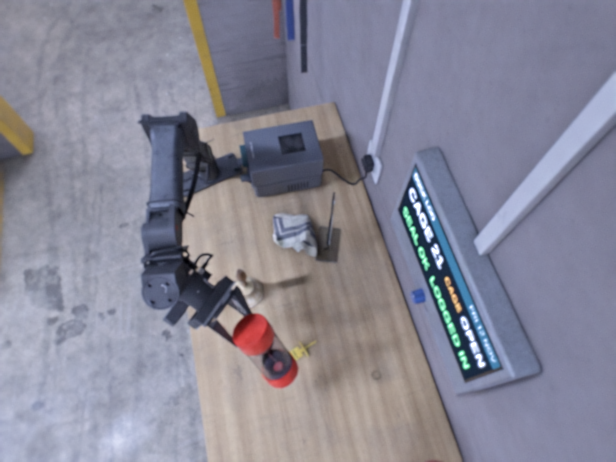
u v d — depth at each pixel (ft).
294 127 4.001
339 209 4.190
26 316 6.799
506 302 2.128
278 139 3.942
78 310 6.840
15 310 6.838
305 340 3.670
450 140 2.373
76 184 7.785
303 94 6.672
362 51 3.487
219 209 4.185
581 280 1.627
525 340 2.053
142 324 6.750
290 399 3.477
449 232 2.294
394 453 3.323
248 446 3.338
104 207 7.596
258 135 3.962
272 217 4.151
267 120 4.630
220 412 3.436
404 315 3.763
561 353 1.846
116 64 8.969
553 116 1.577
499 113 1.887
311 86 5.901
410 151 2.966
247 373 3.558
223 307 2.678
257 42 7.129
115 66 8.946
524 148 1.775
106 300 6.907
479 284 2.166
